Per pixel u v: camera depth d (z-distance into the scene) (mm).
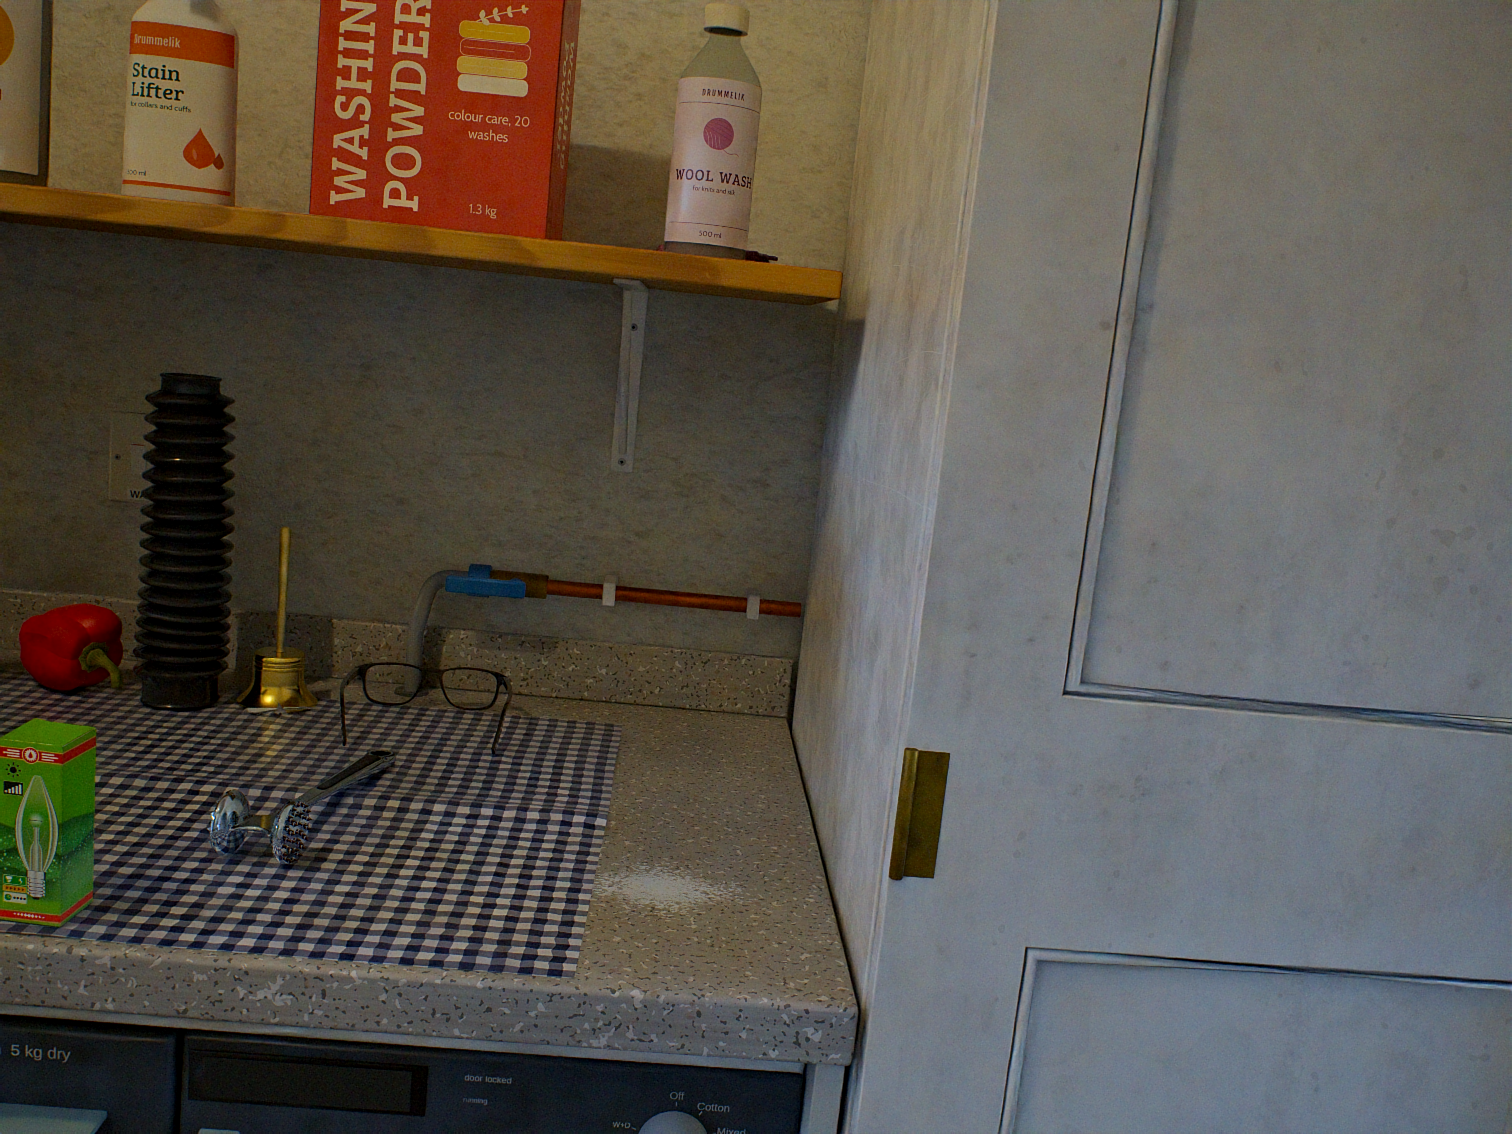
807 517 1366
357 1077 834
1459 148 730
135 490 1303
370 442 1332
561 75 1088
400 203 1092
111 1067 824
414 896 874
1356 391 750
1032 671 759
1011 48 702
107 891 833
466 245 1044
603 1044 785
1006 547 746
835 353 1293
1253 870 786
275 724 1186
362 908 849
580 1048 840
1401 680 780
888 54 1103
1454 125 728
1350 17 715
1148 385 743
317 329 1311
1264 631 770
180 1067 840
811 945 866
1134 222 720
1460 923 799
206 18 1075
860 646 953
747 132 1095
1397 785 782
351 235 1039
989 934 784
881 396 964
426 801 1031
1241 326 740
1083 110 709
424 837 973
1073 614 755
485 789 1084
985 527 744
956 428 734
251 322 1307
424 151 1086
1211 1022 810
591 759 1183
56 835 769
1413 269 740
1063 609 754
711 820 1070
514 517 1351
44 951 759
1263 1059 816
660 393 1338
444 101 1079
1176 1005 807
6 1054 820
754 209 1313
